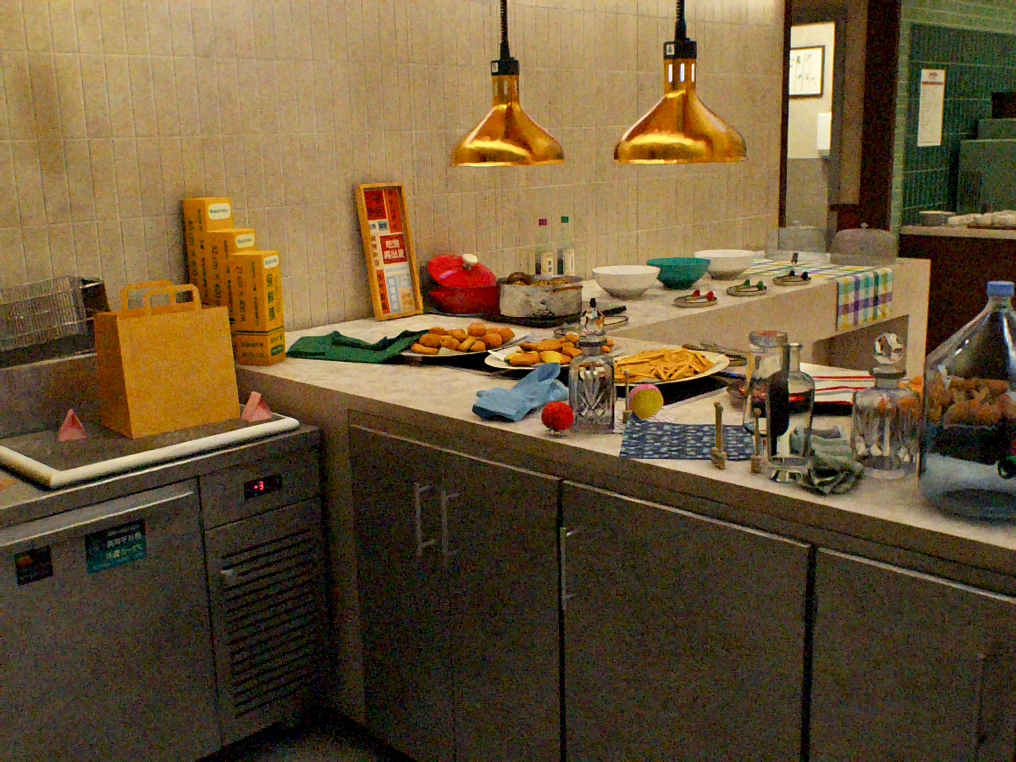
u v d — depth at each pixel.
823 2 6.167
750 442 2.062
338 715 2.889
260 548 2.541
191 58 3.029
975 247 5.961
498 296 3.438
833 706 1.750
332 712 2.904
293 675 2.660
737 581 1.839
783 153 5.244
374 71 3.476
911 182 6.253
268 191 3.260
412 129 3.618
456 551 2.321
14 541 2.091
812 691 1.773
